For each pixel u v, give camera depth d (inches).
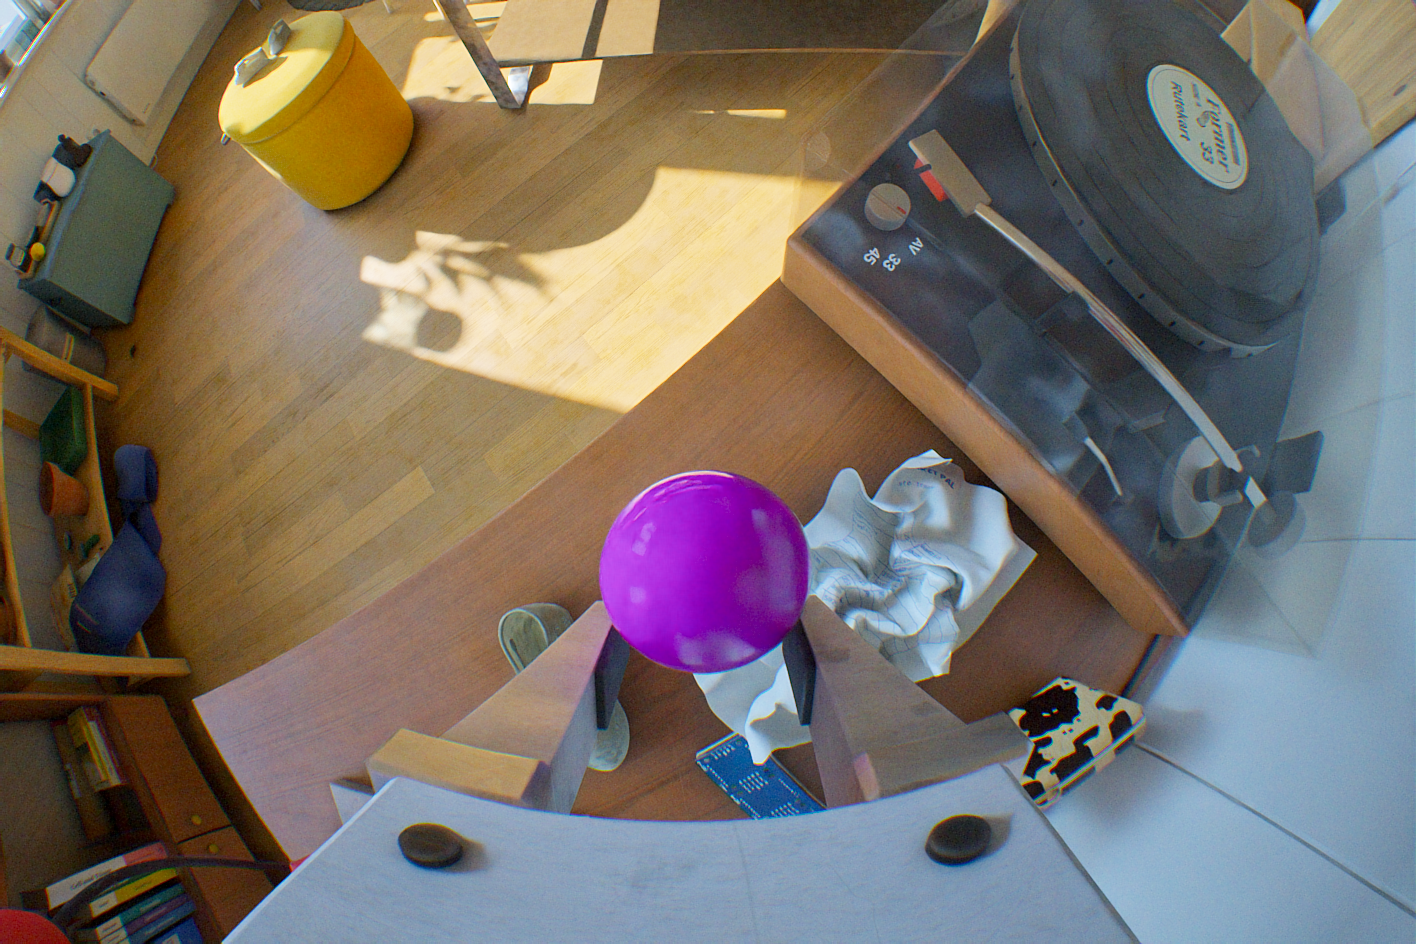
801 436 10.60
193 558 34.50
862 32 39.99
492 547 10.73
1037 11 10.19
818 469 10.14
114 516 38.11
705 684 7.64
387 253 47.63
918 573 7.98
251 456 39.39
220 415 42.42
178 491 38.69
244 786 6.67
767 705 6.70
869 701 2.06
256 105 39.64
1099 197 7.57
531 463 34.77
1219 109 7.29
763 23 42.93
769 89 47.15
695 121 47.13
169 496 38.54
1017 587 7.37
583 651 3.20
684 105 48.41
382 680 9.16
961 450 9.42
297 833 5.77
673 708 8.01
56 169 44.39
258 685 9.07
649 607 3.02
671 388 11.89
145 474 38.88
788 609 2.97
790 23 42.25
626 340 38.08
